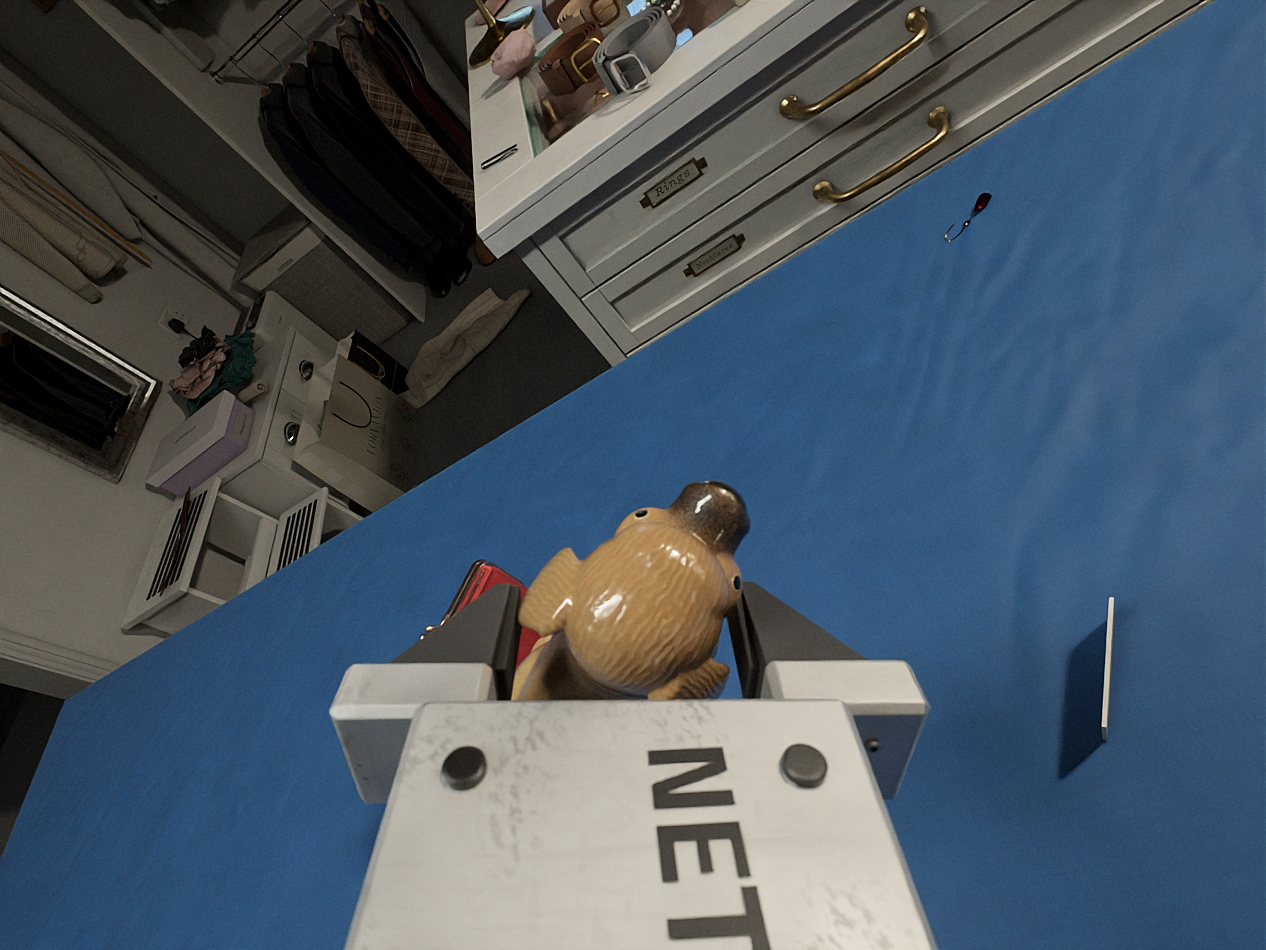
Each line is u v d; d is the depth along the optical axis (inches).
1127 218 16.40
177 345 96.50
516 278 102.25
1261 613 11.28
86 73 98.56
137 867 24.29
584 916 2.97
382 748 4.60
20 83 94.42
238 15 96.49
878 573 15.17
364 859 18.87
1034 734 12.10
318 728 22.86
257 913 19.99
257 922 19.81
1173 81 17.74
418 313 111.21
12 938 26.25
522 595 17.61
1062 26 25.40
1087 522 13.41
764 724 3.82
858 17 23.83
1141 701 11.53
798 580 16.14
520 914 2.98
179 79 84.04
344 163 93.19
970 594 13.90
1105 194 17.08
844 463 17.13
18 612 63.96
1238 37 17.36
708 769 3.57
